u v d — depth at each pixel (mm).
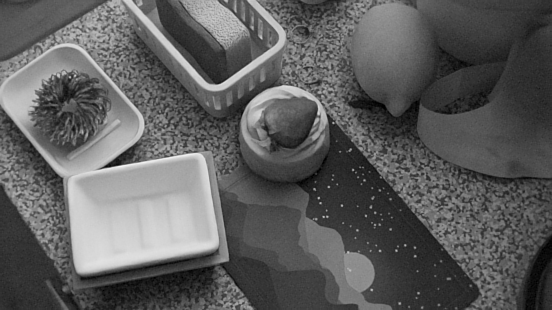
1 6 884
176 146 822
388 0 882
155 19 874
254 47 859
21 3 890
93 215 765
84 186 762
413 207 794
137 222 767
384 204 793
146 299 764
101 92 816
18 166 816
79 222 744
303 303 758
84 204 759
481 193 798
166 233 762
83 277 738
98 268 724
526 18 764
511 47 812
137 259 726
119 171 758
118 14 880
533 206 793
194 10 804
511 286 764
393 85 784
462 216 790
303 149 773
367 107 834
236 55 802
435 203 795
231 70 817
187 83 825
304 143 769
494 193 798
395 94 788
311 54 859
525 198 796
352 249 777
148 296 765
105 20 878
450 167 809
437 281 764
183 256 726
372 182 802
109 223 767
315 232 783
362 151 817
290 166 776
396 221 786
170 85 847
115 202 775
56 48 840
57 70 848
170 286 768
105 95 812
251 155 783
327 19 874
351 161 810
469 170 808
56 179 810
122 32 872
